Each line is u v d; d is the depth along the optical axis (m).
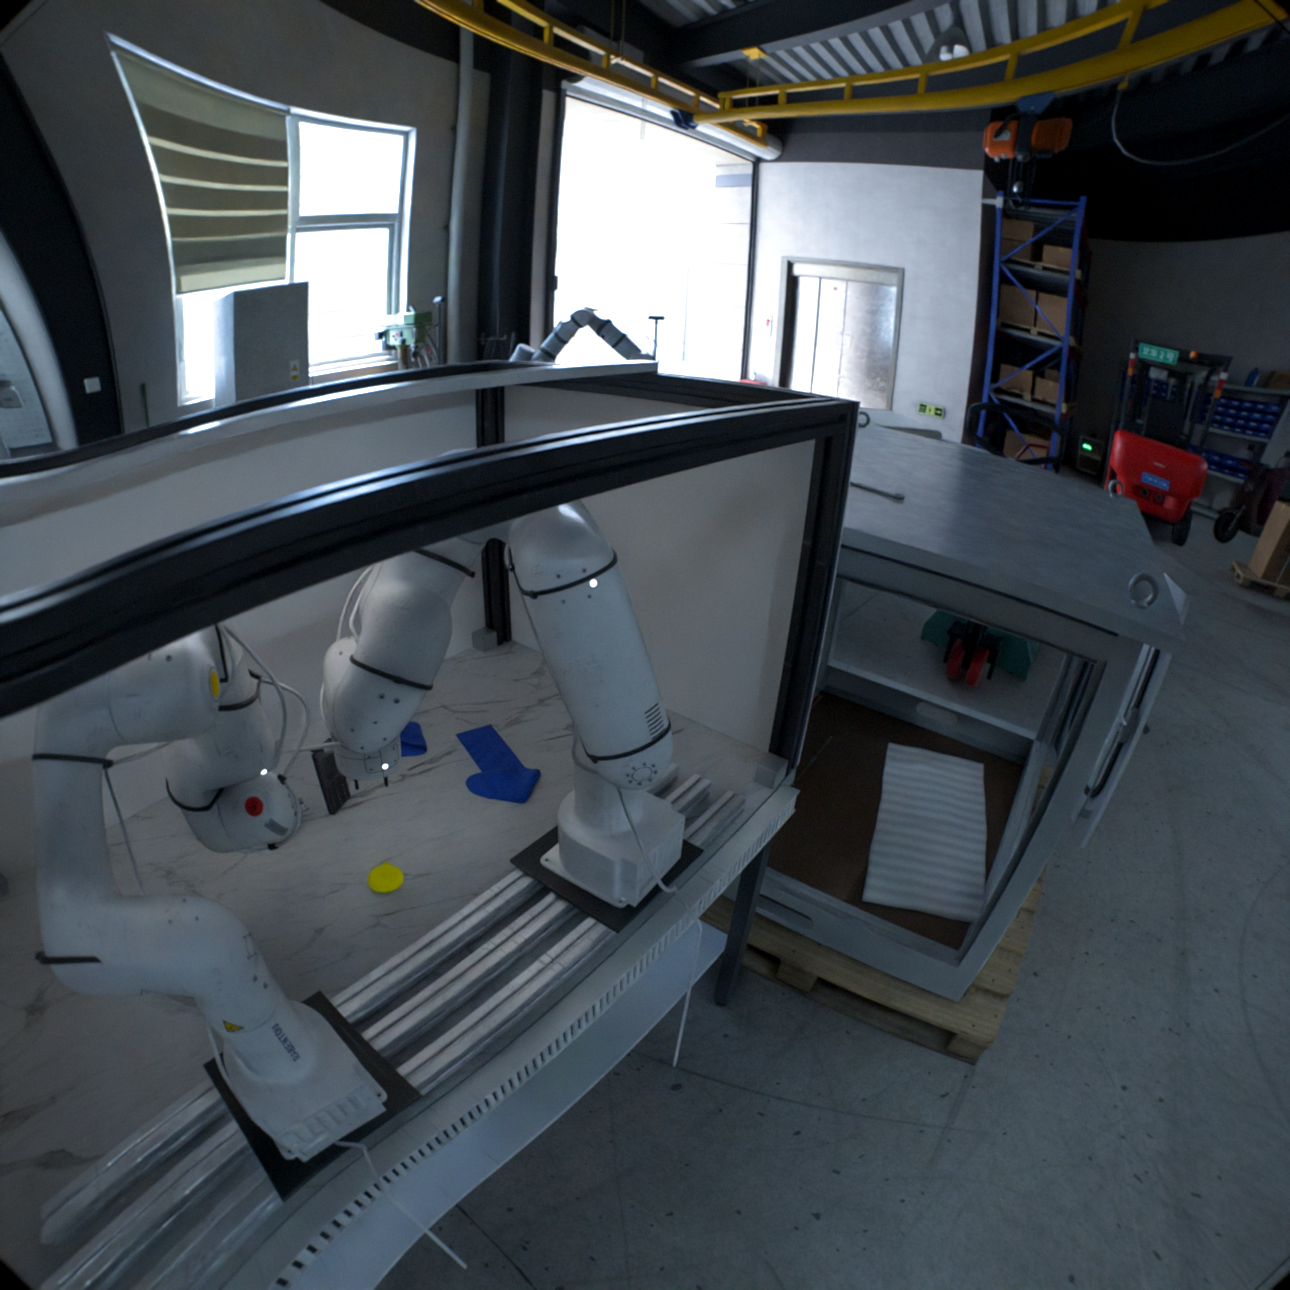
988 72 5.164
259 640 0.979
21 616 0.185
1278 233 6.152
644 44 5.126
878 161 6.487
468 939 0.734
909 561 0.945
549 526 0.517
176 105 2.945
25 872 0.687
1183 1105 1.032
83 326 2.885
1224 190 6.289
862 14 4.203
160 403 3.610
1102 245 7.314
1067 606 0.814
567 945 0.717
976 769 2.018
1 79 2.418
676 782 1.034
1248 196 6.195
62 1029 0.516
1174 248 6.757
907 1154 1.010
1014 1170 0.946
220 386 3.782
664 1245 0.866
